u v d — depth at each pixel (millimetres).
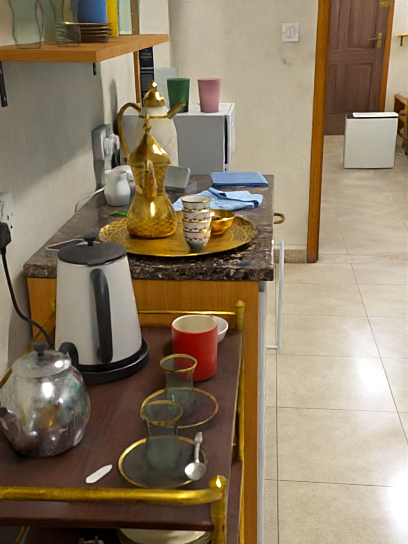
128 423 1123
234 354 1341
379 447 2375
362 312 3425
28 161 1579
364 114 6470
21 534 1299
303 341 3131
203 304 1486
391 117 6328
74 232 1697
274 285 3781
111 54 1417
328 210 5194
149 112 2094
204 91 2296
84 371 1248
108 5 1832
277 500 2126
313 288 3731
